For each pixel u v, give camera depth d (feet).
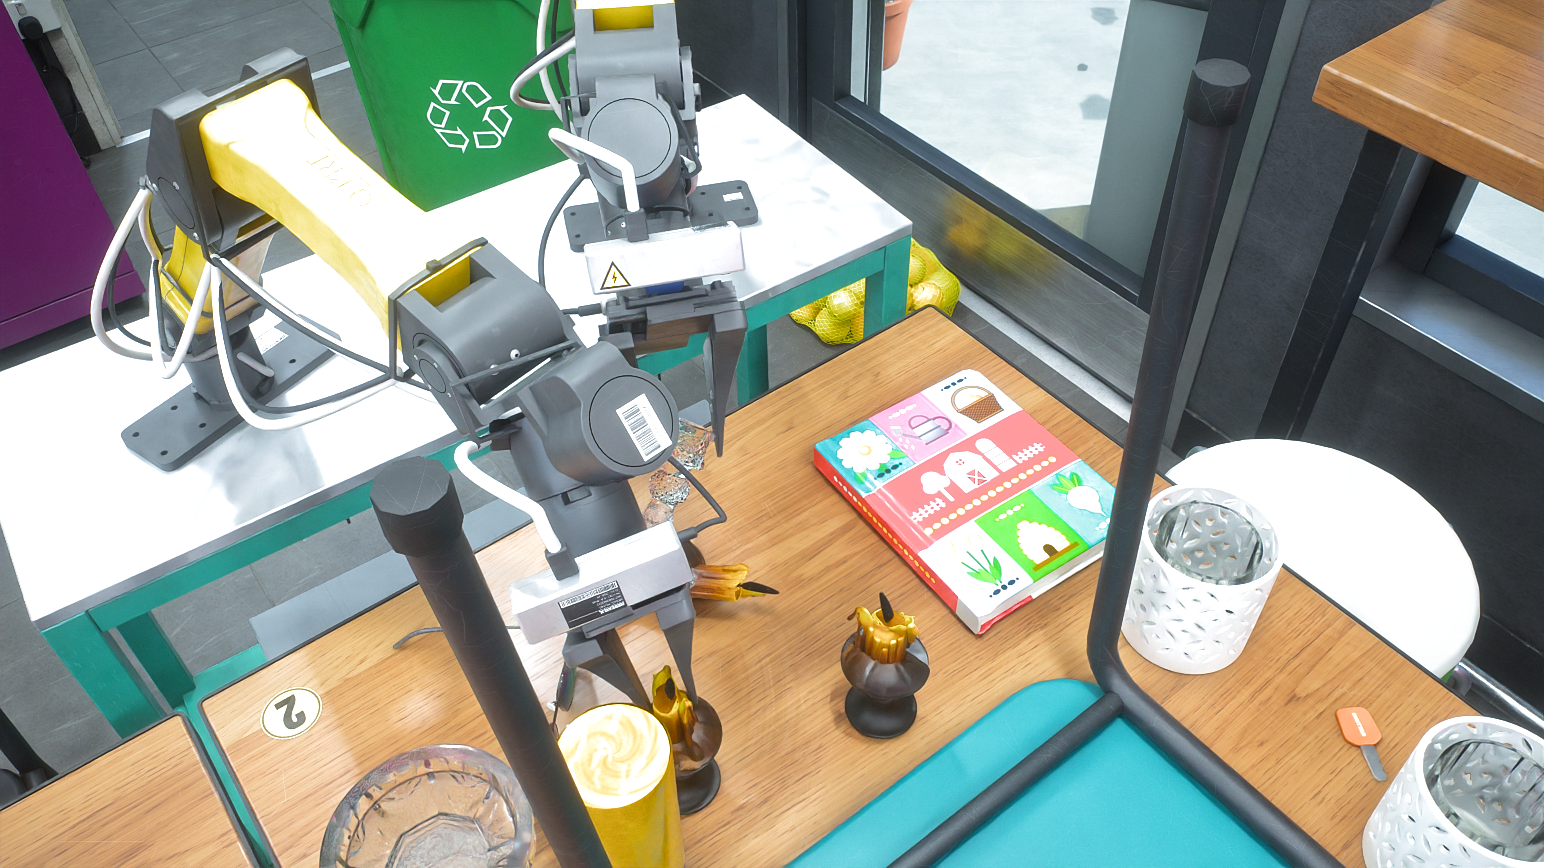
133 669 3.511
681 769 2.488
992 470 3.169
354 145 8.948
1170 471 4.055
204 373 3.501
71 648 3.238
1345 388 5.543
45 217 6.914
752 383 5.774
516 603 2.025
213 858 2.579
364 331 3.880
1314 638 2.909
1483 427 5.066
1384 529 3.861
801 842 2.577
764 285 4.001
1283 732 2.736
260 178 2.372
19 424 3.616
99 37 10.185
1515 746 2.390
